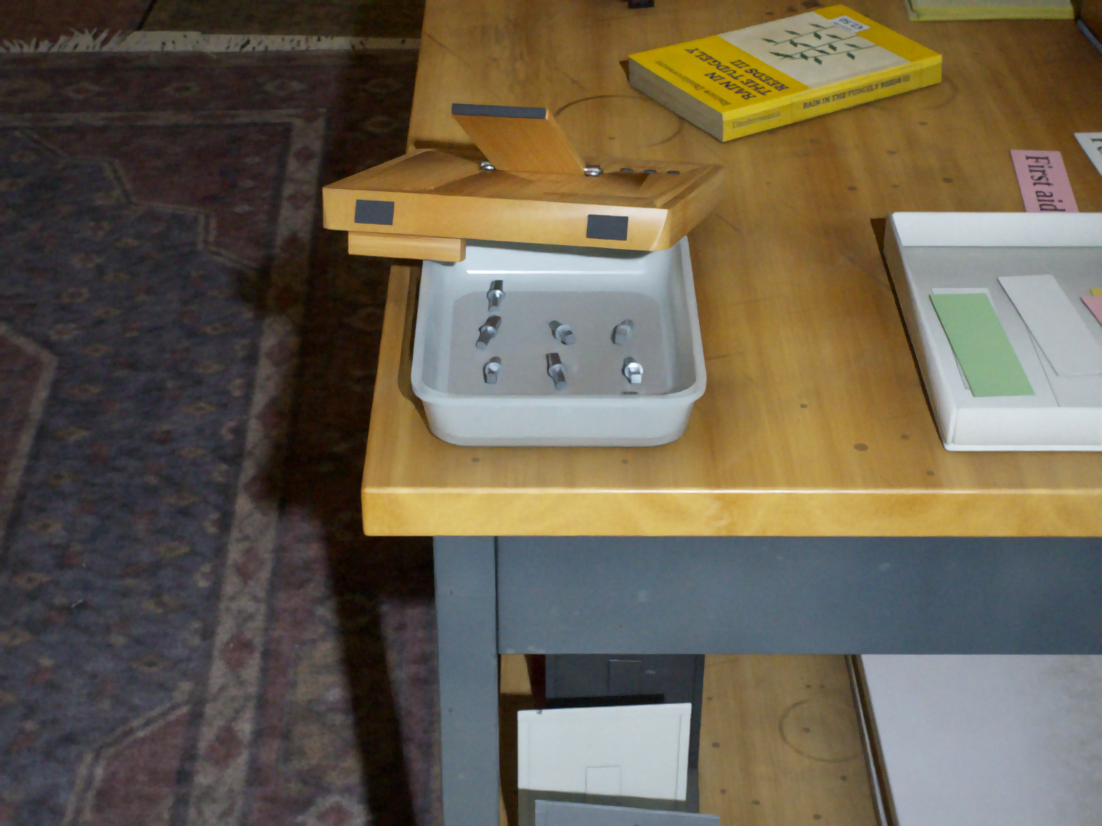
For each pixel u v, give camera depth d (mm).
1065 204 1128
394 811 1772
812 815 1497
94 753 1834
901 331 1008
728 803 1507
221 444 2272
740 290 1043
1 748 1840
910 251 1072
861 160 1178
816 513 895
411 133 1207
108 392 2365
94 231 2716
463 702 997
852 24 1307
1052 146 1196
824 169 1167
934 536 904
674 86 1224
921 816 1421
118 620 2000
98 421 2311
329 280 2601
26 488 2195
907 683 1544
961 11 1372
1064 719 1509
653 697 1500
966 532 902
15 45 3264
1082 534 903
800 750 1557
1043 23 1364
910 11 1379
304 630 1988
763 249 1082
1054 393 949
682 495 890
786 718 1589
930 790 1443
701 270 1061
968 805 1431
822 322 1015
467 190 993
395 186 1001
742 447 917
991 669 1559
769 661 1649
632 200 973
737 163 1173
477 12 1376
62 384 2379
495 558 951
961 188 1147
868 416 940
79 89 3123
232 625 1994
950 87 1270
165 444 2271
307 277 2608
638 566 956
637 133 1208
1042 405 941
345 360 2430
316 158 2915
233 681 1921
